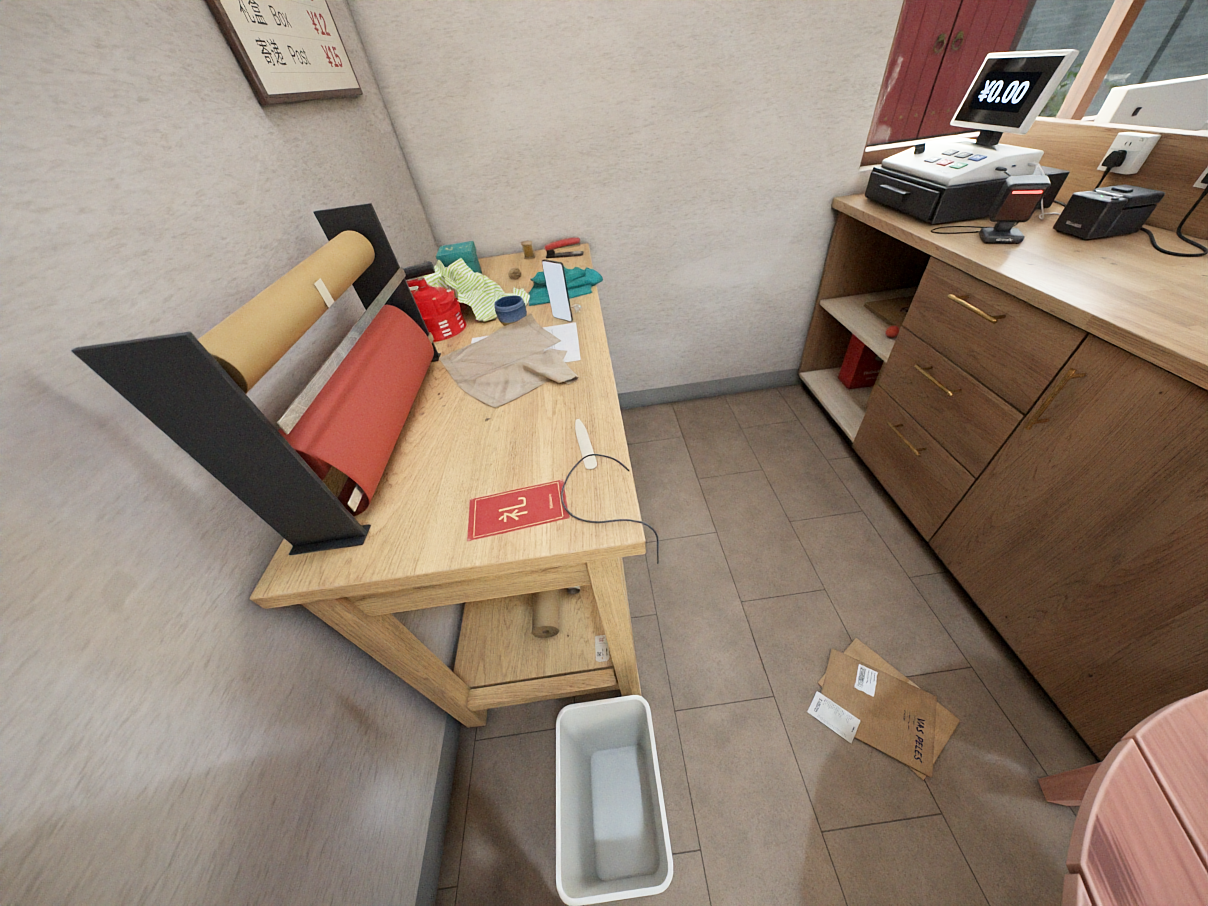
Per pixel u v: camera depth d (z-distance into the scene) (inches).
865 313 70.75
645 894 27.79
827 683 47.92
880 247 70.52
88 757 16.28
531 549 24.38
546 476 28.67
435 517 26.95
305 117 35.88
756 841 39.22
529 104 54.12
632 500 26.33
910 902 35.56
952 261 45.95
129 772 17.48
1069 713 40.66
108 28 20.89
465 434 33.03
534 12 48.55
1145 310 33.40
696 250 68.97
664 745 45.42
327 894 26.59
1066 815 38.42
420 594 28.51
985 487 46.32
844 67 54.84
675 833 40.19
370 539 26.15
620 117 56.00
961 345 46.78
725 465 75.06
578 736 40.48
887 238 69.60
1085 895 16.26
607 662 45.96
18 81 17.10
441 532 25.99
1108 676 36.80
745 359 84.78
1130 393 32.44
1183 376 29.08
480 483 28.82
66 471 16.85
